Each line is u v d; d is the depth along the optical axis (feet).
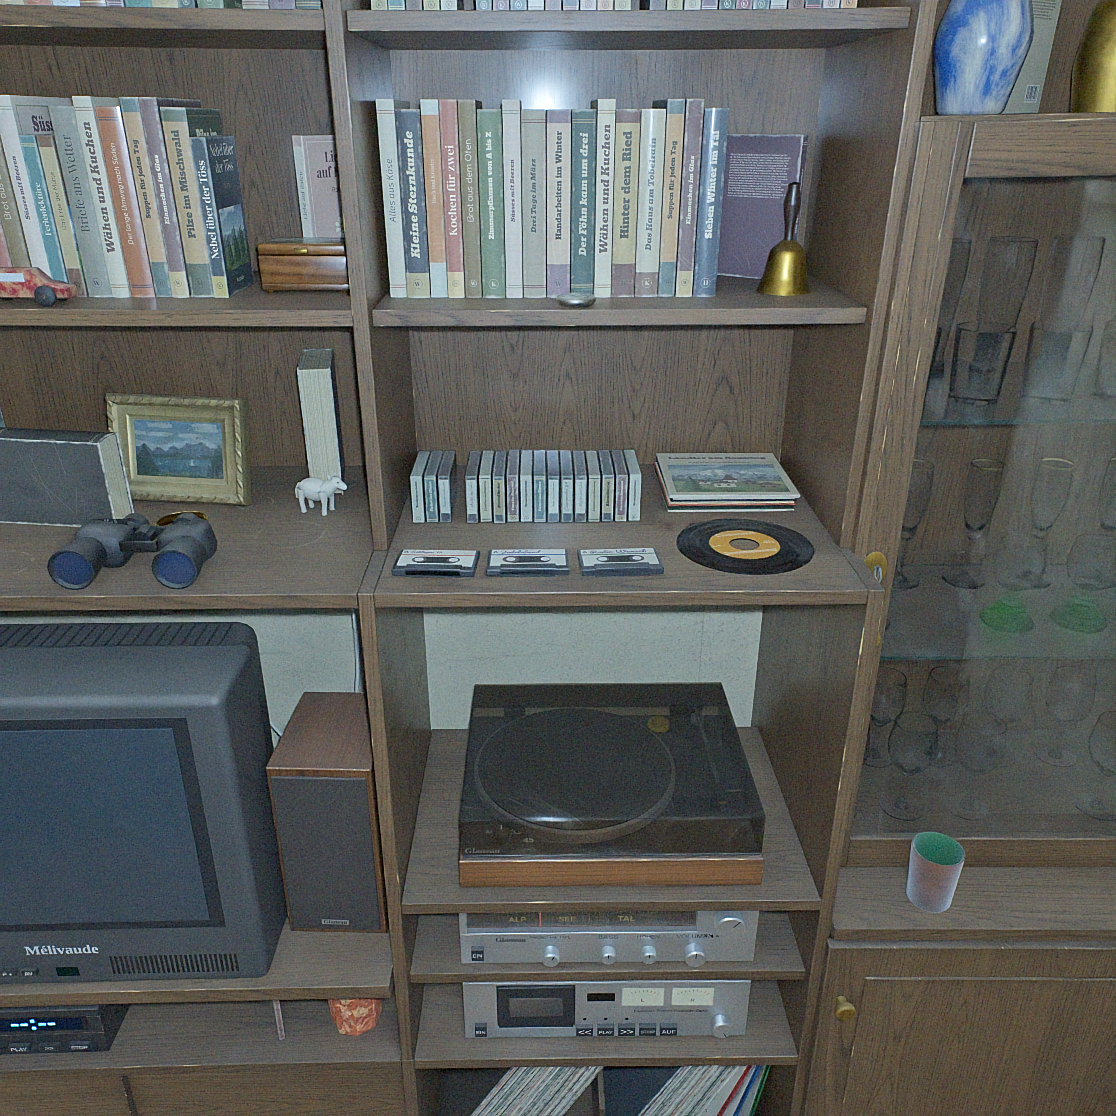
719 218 3.756
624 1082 5.669
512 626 5.418
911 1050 4.598
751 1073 5.211
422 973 4.557
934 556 5.220
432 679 5.562
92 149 3.620
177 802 3.929
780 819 4.788
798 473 4.614
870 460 3.759
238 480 4.370
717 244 3.797
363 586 3.672
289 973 4.423
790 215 3.842
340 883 4.477
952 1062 4.634
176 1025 4.902
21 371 4.733
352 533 4.142
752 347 4.721
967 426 4.908
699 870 4.273
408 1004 4.547
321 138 4.036
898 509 3.849
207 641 4.497
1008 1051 4.604
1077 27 4.160
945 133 3.265
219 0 3.466
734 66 4.199
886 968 4.388
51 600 3.612
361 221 3.443
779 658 5.005
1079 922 4.366
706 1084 5.289
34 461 4.101
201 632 4.576
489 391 4.799
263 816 4.295
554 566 3.739
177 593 3.622
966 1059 4.626
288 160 4.338
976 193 4.434
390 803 4.041
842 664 3.963
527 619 5.399
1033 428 4.917
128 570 3.808
